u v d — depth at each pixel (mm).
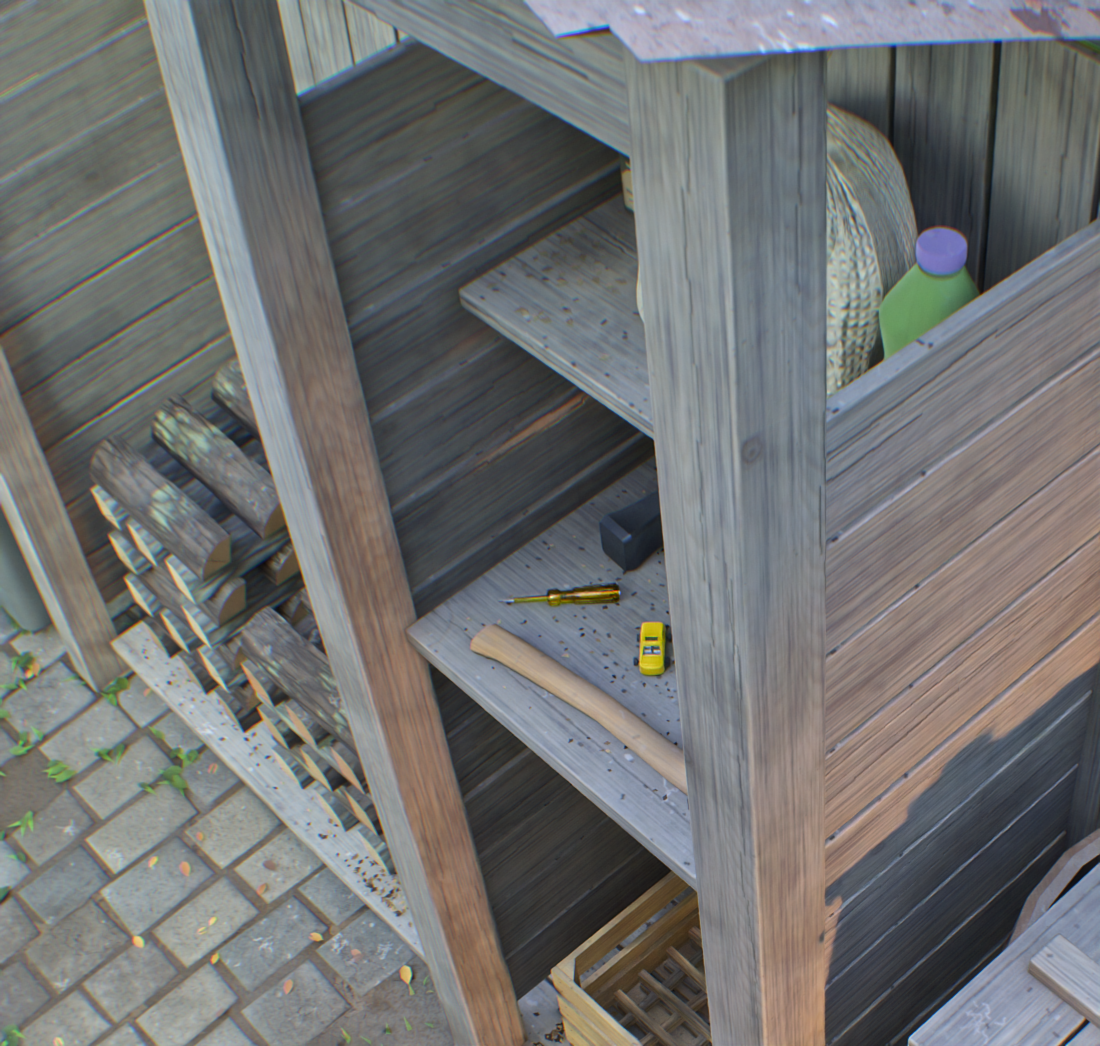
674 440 1197
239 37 1365
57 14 2378
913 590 1516
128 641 3219
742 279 1046
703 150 975
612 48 971
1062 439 1539
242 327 1632
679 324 1104
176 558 2816
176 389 3018
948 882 1975
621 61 974
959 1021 1653
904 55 1541
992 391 1405
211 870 3060
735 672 1341
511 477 2026
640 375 1664
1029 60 1441
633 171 1035
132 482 2842
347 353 1684
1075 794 2097
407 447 1872
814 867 1616
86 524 3050
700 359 1113
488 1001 2628
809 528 1270
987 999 1665
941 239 1356
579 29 835
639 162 1025
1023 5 1077
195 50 1345
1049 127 1477
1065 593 1741
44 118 2480
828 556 1378
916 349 1303
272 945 2977
